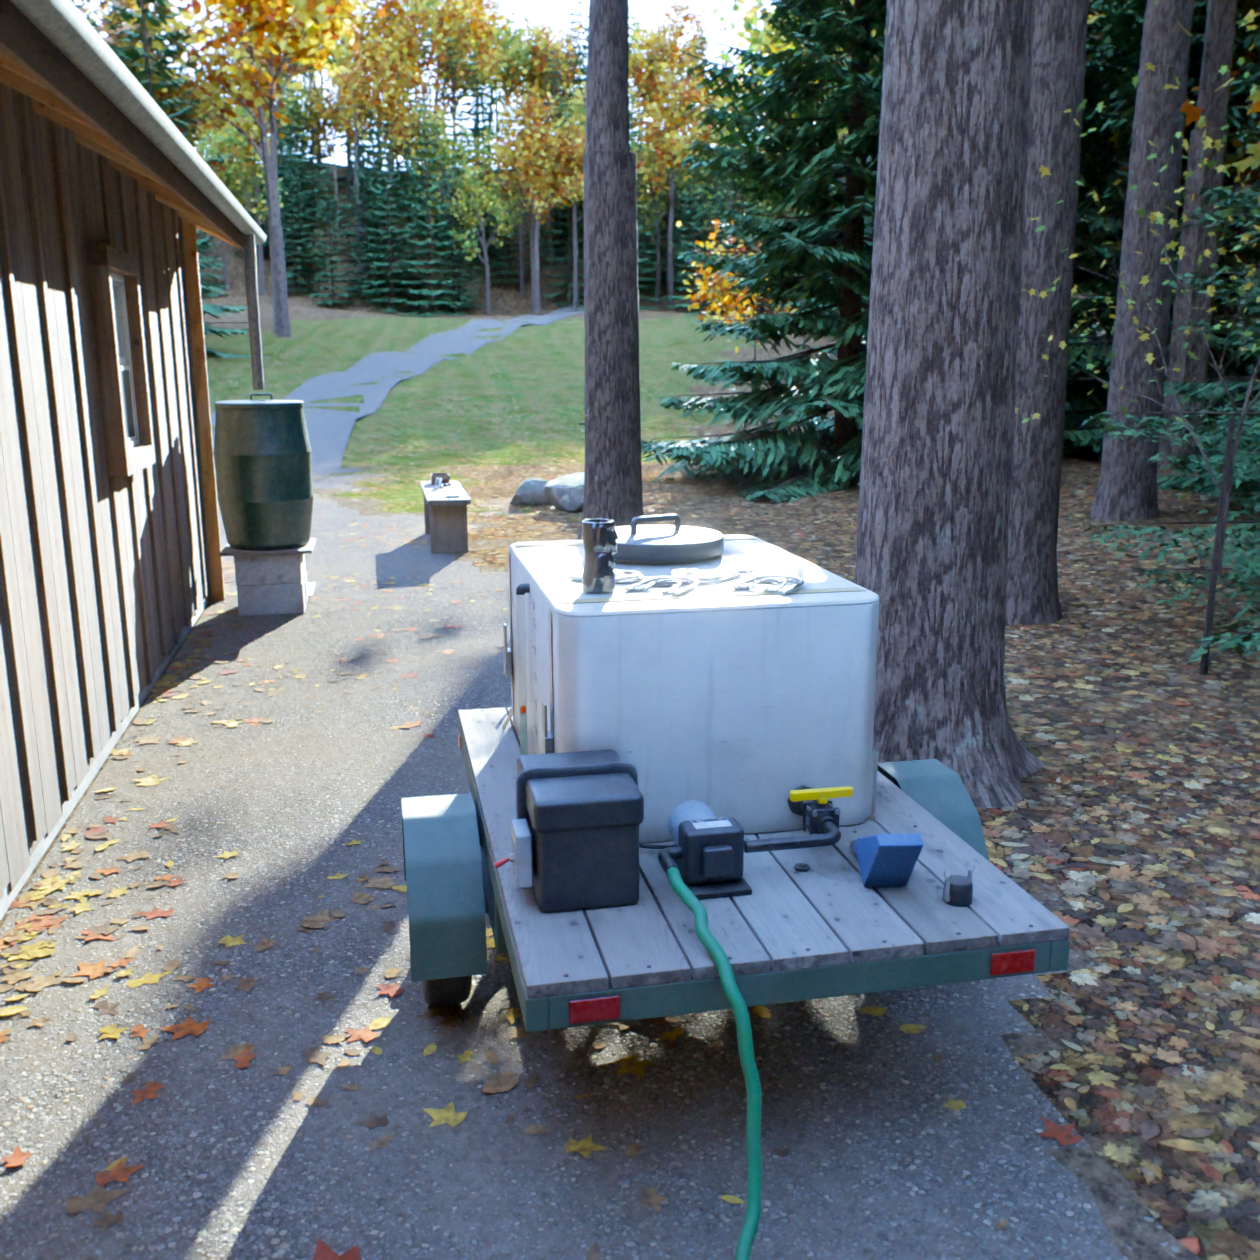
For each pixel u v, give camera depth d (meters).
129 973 3.122
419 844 2.781
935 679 4.342
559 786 2.366
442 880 2.737
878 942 2.234
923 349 4.131
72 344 4.554
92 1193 2.302
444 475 10.619
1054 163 6.704
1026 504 7.100
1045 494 7.096
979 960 2.266
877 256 4.219
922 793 3.061
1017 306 4.178
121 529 5.261
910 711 4.372
